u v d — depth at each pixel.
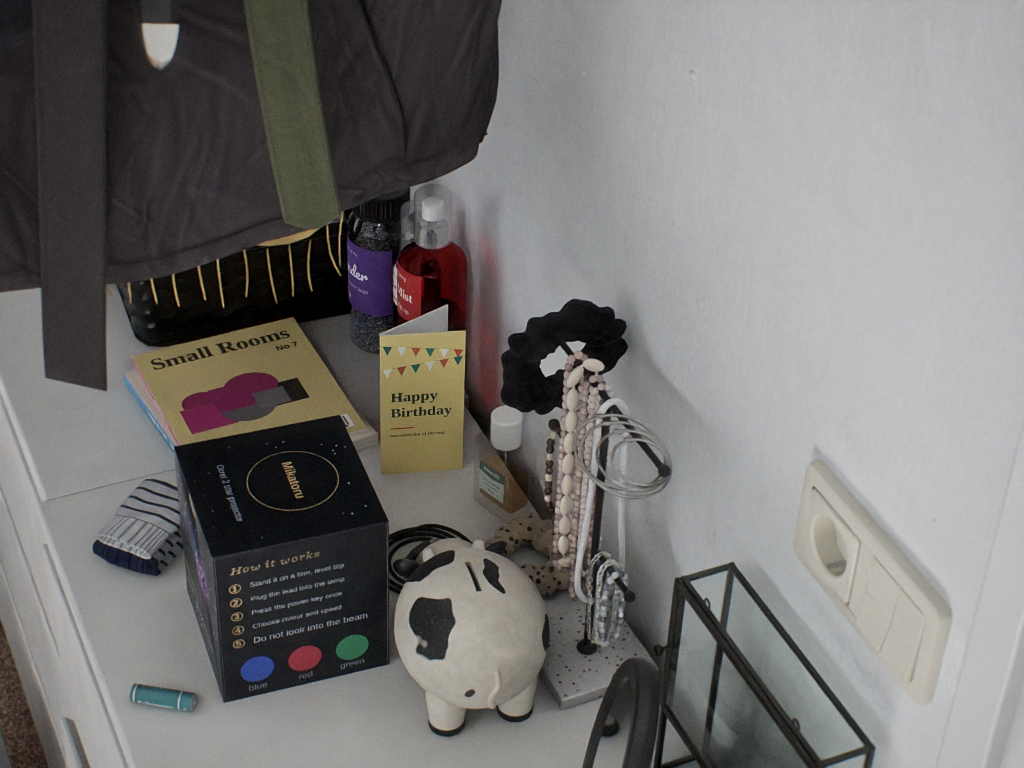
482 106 1.333
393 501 1.647
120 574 1.563
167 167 1.245
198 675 1.478
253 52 1.119
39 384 1.759
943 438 1.070
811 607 1.262
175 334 1.805
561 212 1.505
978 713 1.051
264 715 1.447
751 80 1.179
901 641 1.142
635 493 1.494
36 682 2.143
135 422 1.720
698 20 1.225
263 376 1.751
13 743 2.355
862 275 1.110
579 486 1.414
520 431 1.586
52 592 1.665
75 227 1.125
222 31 1.212
